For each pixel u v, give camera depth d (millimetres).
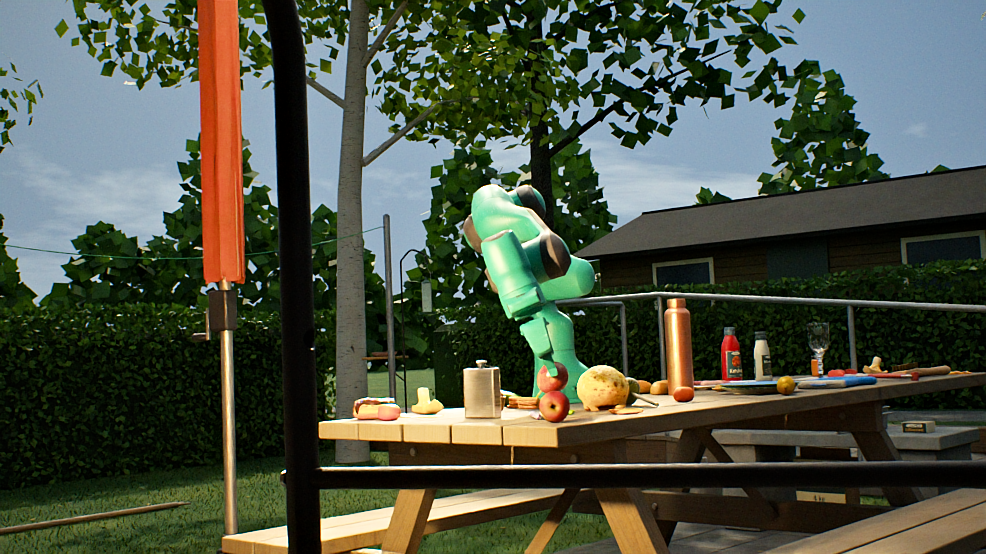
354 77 9601
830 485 826
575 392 2972
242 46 9108
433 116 10550
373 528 2892
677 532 5227
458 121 9952
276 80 987
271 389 10306
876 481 814
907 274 8630
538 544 2561
